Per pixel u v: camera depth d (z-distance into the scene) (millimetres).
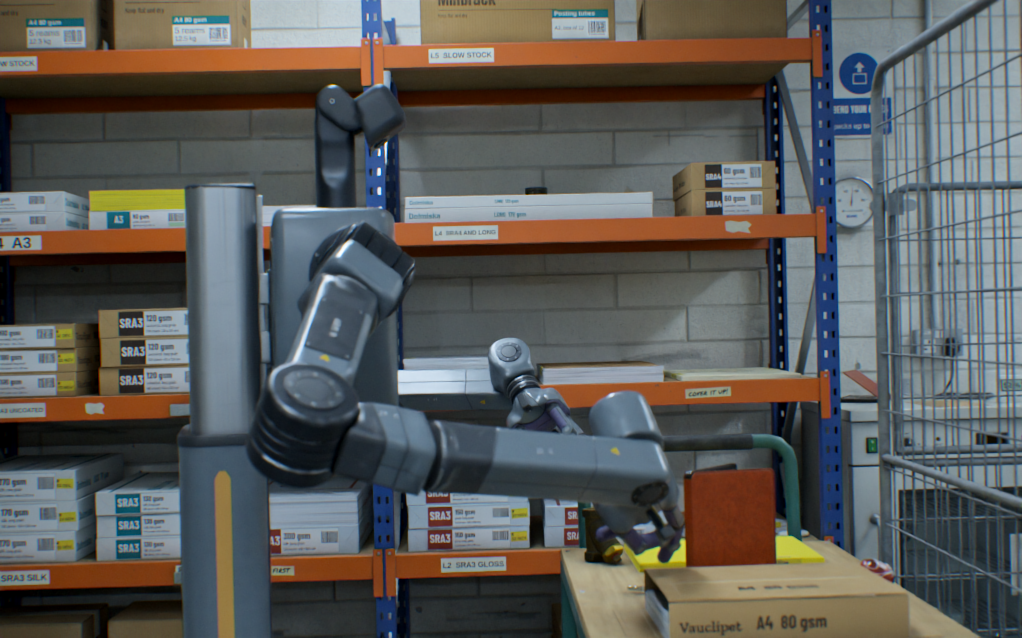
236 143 3986
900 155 4045
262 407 1367
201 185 1797
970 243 4049
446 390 2424
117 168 3976
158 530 3389
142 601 3618
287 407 1344
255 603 1798
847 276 4038
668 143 4022
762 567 1771
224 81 3706
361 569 3358
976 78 1844
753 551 1859
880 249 2305
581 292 4015
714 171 3430
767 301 4031
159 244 3343
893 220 2308
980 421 2319
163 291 3980
